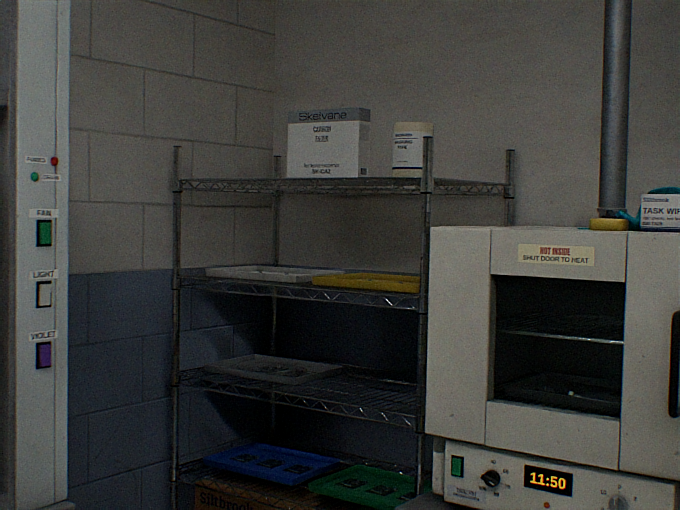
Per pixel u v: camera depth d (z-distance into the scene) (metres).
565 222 2.526
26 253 1.558
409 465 2.856
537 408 1.910
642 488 1.788
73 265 2.486
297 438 3.127
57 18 1.590
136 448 2.703
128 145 2.627
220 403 2.997
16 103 1.533
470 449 2.017
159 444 2.779
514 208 2.618
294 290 3.118
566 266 1.856
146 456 2.737
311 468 2.758
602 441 1.819
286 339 3.145
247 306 3.086
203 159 2.881
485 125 2.667
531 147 2.582
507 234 1.934
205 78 2.872
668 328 1.736
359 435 2.969
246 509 2.645
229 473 2.850
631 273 1.776
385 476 2.702
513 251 1.926
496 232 1.949
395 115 2.854
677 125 2.337
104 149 2.556
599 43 2.455
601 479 1.838
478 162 2.684
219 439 3.000
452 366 2.022
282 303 3.152
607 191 2.117
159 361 2.764
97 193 2.543
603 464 1.819
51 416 1.615
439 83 2.756
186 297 2.847
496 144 2.647
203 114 2.872
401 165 2.358
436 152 2.769
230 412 3.039
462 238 1.999
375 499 2.486
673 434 1.735
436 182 2.460
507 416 1.944
